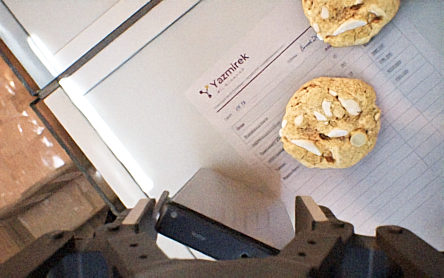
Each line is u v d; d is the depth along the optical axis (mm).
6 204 936
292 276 60
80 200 1157
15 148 912
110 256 121
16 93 896
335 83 258
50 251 127
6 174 920
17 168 915
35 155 907
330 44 263
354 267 138
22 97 897
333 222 143
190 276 58
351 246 138
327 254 110
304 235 123
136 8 282
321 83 259
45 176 915
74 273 137
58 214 1166
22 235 1340
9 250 1346
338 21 255
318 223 152
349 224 145
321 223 146
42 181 920
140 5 282
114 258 116
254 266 61
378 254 135
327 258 110
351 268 139
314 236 122
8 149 913
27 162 910
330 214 170
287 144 264
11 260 121
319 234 123
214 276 57
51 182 948
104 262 140
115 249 115
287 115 264
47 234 141
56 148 906
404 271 119
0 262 1352
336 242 118
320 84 259
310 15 259
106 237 137
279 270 61
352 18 252
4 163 919
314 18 257
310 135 261
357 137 256
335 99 257
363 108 256
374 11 250
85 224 1321
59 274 135
